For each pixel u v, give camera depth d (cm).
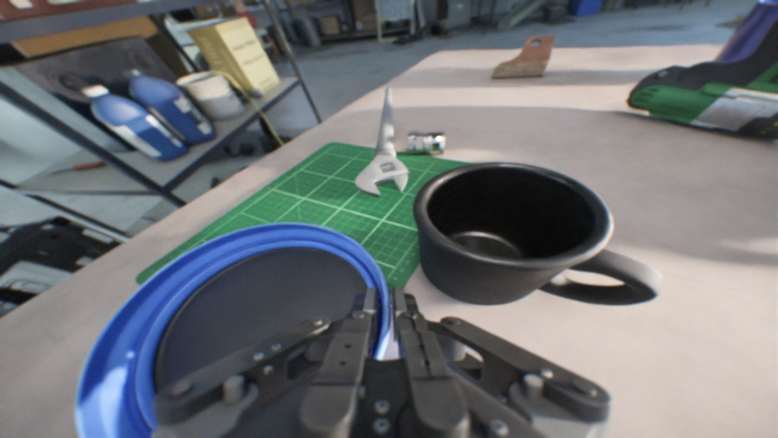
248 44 120.0
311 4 434.0
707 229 19.0
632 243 19.0
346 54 397.2
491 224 19.4
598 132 30.1
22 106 50.4
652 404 12.5
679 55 44.0
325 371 7.3
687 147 26.1
